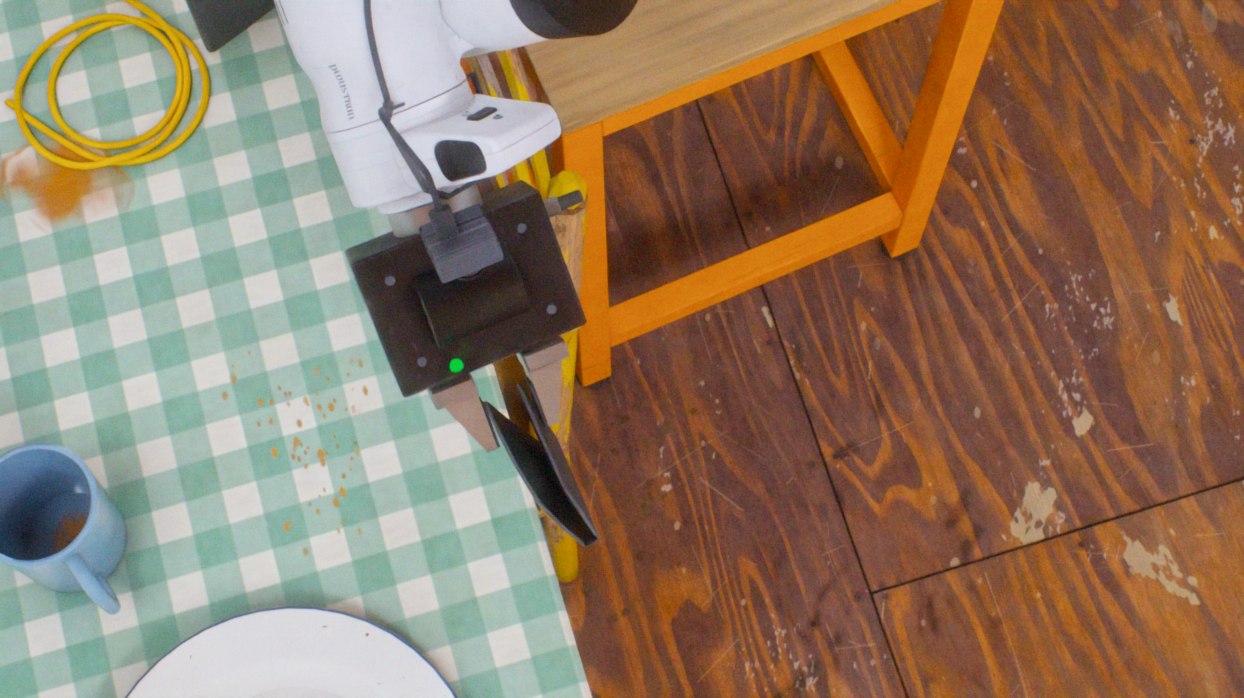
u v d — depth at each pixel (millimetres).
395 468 1332
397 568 1308
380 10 1049
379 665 1267
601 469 2112
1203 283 2177
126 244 1392
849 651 2041
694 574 2071
